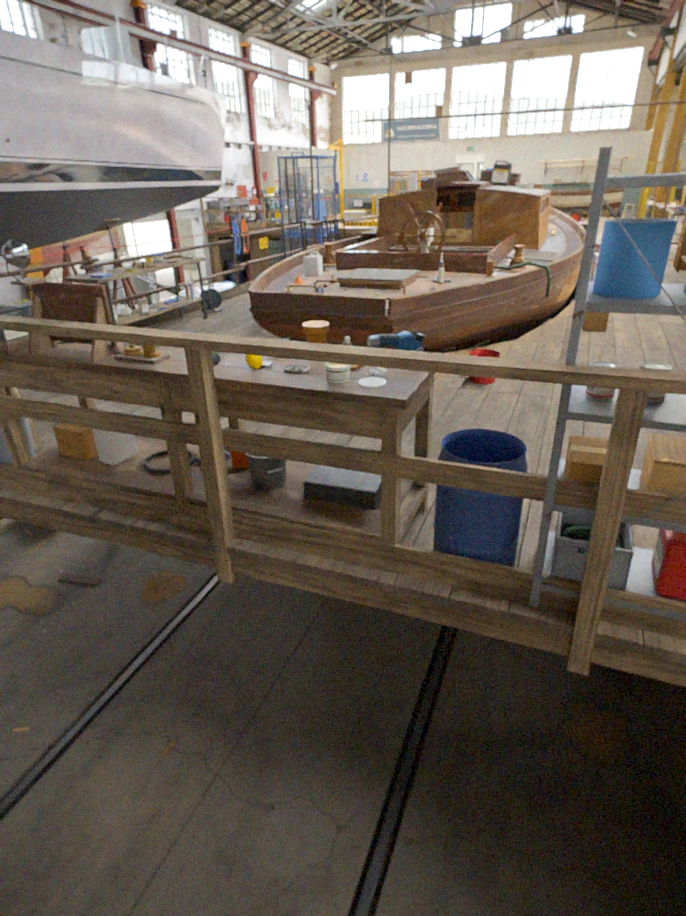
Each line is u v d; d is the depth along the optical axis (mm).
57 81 8610
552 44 27498
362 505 2801
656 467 2081
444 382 5056
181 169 14053
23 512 3378
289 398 2468
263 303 4855
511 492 2244
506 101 29032
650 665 2258
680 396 2138
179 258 7297
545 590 2361
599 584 2179
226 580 2953
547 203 10078
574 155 21541
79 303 2846
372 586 2605
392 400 2259
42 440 4088
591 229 1774
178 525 3037
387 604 2634
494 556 2479
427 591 2510
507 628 2439
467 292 5122
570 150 21524
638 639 2237
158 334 2480
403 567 2594
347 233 20932
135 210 12933
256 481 2985
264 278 5976
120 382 2792
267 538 2835
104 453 3271
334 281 5577
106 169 10501
